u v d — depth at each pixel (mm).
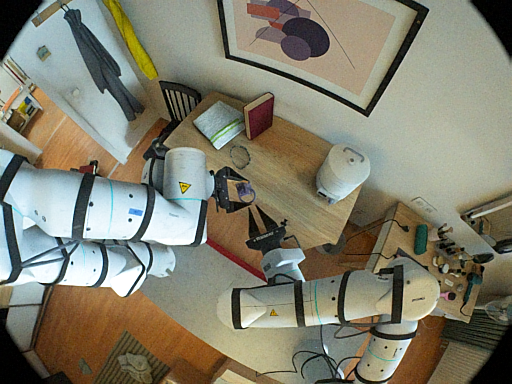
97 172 1971
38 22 447
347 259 1633
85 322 1383
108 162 2009
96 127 1418
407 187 906
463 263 841
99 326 1388
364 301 305
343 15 415
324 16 452
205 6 606
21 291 1004
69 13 572
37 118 2515
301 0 434
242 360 672
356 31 441
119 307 1482
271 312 379
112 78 1167
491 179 464
